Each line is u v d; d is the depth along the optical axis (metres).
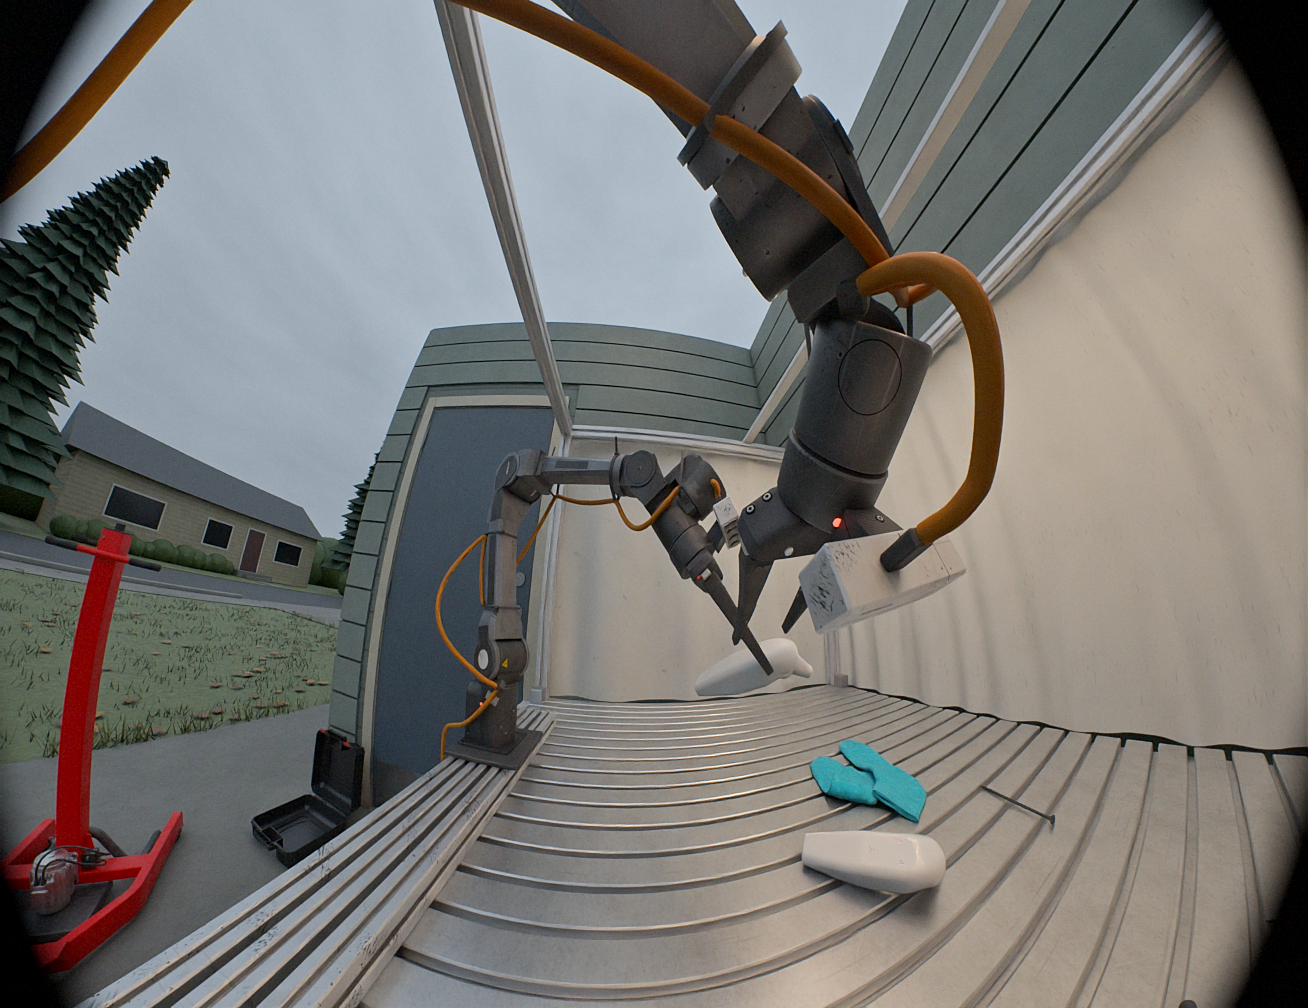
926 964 0.065
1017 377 0.279
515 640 0.405
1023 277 0.227
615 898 0.163
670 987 0.098
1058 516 0.222
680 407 1.542
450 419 1.349
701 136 0.057
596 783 0.339
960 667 0.395
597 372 1.537
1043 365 0.225
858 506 0.107
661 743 0.484
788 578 0.924
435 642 1.043
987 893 0.082
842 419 0.094
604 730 0.535
